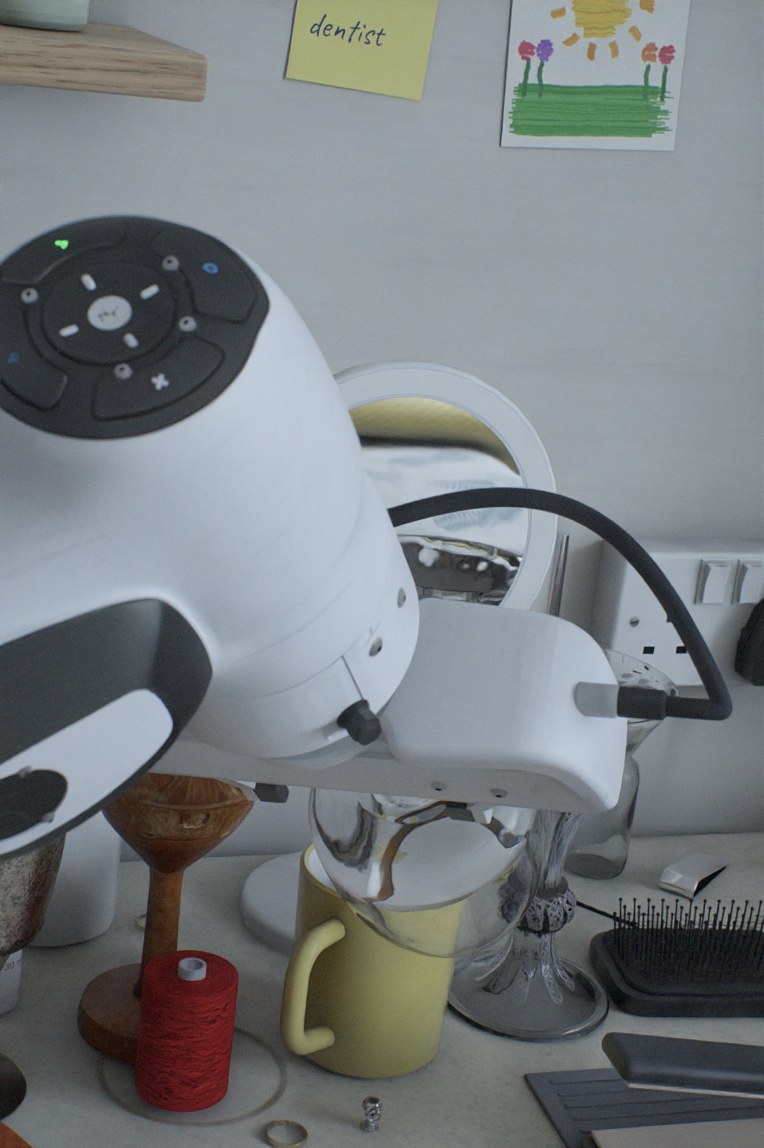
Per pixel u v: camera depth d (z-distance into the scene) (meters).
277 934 1.038
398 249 1.070
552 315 1.113
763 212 1.136
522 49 1.055
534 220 1.091
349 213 1.055
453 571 1.029
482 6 1.042
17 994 0.954
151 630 0.479
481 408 1.004
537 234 1.094
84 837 1.001
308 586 0.512
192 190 1.023
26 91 0.980
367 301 1.074
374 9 1.022
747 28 1.095
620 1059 0.851
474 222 1.080
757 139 1.120
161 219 0.479
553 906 0.987
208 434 0.449
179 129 1.011
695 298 1.140
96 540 0.460
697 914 1.138
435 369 0.989
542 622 0.626
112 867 1.025
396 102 1.043
